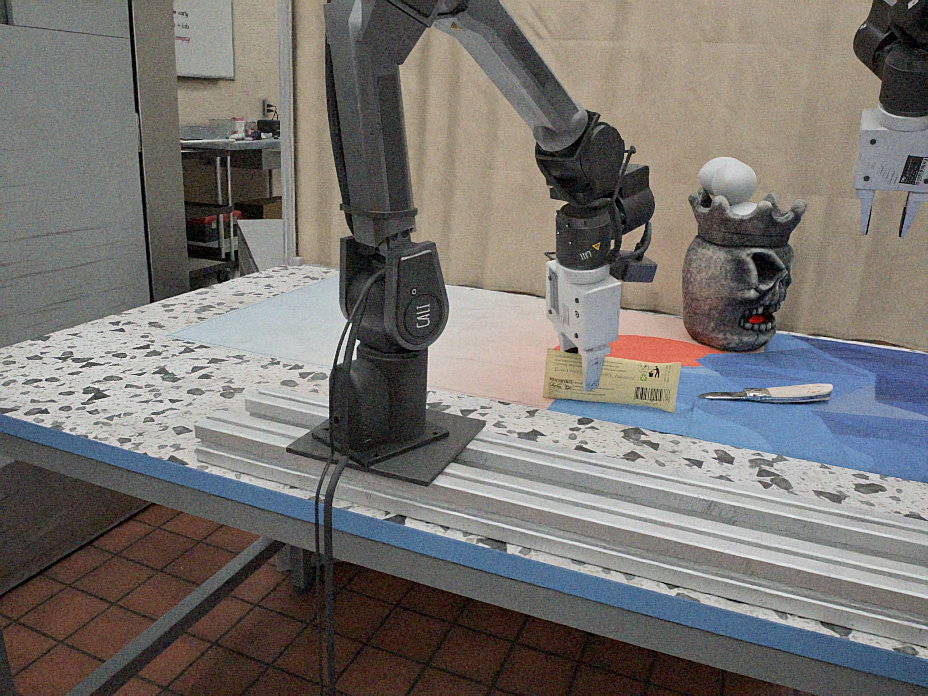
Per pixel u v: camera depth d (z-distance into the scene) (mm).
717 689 1541
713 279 1081
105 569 1843
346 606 1757
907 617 492
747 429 833
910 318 1176
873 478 729
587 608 578
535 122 695
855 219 1169
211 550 1949
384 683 1523
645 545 546
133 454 717
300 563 1764
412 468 611
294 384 908
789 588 519
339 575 1874
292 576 1786
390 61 545
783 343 1172
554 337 1147
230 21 5375
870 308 1203
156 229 1995
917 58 694
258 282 1413
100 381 887
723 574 535
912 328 1176
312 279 1456
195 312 1195
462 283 1466
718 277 1074
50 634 1603
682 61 1209
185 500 721
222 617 1695
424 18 535
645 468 643
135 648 1278
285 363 980
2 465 1659
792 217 1034
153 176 1953
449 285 1458
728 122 1200
